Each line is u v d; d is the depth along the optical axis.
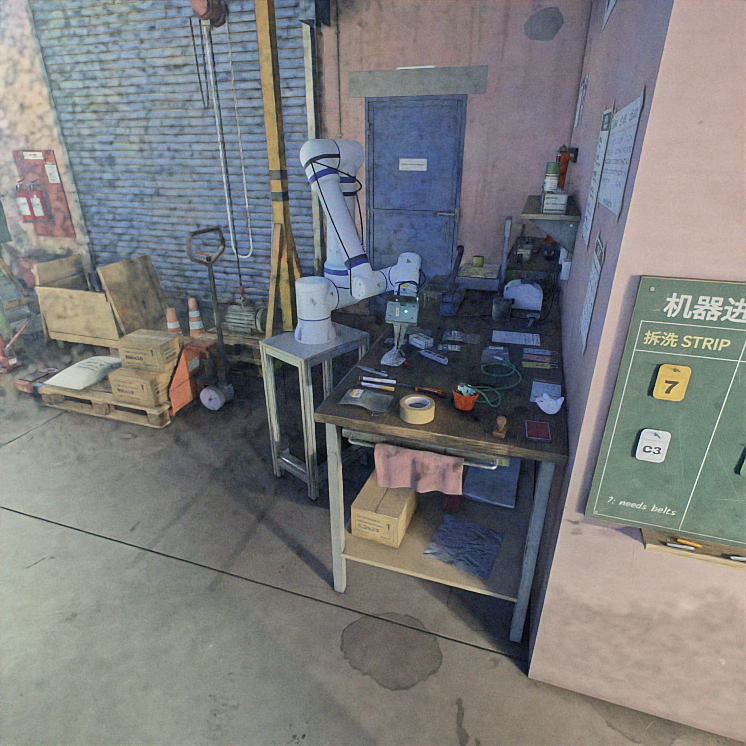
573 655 1.535
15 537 2.234
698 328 1.021
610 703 1.564
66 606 1.898
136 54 4.716
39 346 4.376
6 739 1.472
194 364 3.295
